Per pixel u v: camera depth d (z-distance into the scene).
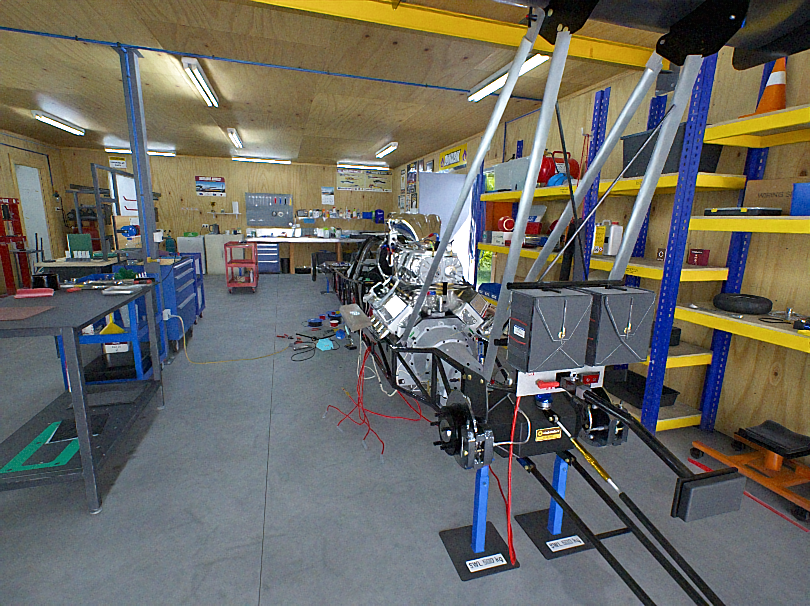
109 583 1.553
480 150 1.435
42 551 1.692
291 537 1.786
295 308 6.163
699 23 1.164
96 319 1.942
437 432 2.688
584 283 1.419
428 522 1.892
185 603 1.479
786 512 2.038
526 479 2.226
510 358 1.353
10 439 2.096
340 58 3.283
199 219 9.433
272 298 6.855
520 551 1.743
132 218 4.186
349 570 1.627
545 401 1.538
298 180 9.887
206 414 2.852
